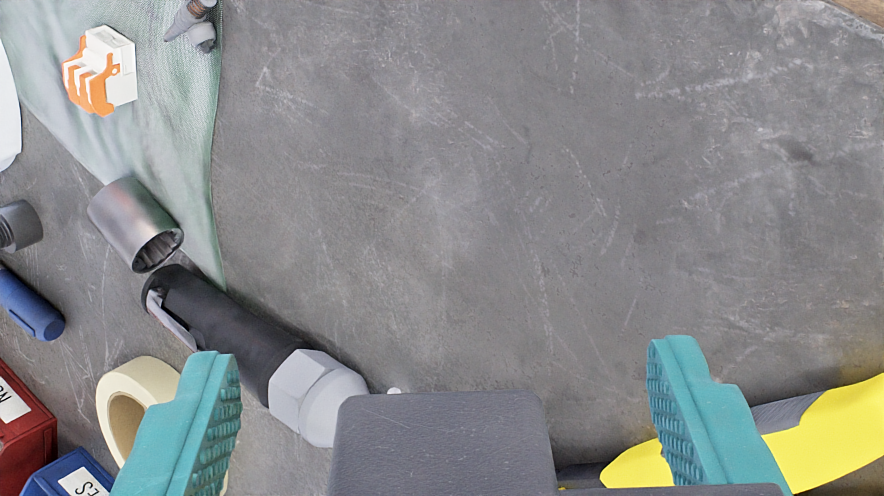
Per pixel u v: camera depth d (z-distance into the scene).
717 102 0.381
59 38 0.658
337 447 0.169
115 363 0.774
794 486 0.388
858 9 0.347
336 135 0.523
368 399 0.181
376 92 0.493
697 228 0.406
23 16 0.676
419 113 0.480
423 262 0.515
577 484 0.473
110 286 0.735
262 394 0.580
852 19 0.339
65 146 0.701
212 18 0.550
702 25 0.374
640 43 0.393
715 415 0.239
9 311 0.801
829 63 0.349
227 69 0.560
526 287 0.476
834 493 0.409
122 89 0.613
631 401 0.460
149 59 0.602
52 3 0.648
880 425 0.355
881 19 0.345
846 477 0.403
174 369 0.718
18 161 0.757
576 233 0.446
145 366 0.719
